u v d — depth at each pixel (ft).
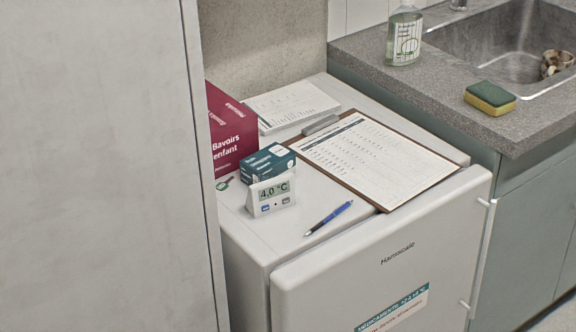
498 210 5.153
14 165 2.944
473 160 4.942
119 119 3.157
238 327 4.638
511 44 6.796
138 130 3.249
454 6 6.304
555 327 7.136
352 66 5.688
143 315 3.845
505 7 6.509
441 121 5.064
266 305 4.143
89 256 3.420
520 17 6.670
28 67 2.782
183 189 3.593
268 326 4.254
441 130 5.099
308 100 5.375
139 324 3.859
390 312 4.669
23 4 2.654
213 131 4.439
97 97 3.036
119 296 3.668
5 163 2.915
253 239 4.132
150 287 3.777
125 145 3.244
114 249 3.497
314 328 4.188
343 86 5.626
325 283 4.035
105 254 3.476
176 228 3.691
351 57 5.655
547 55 6.203
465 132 4.905
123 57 3.023
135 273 3.661
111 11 2.888
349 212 4.321
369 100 5.436
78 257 3.381
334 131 5.055
